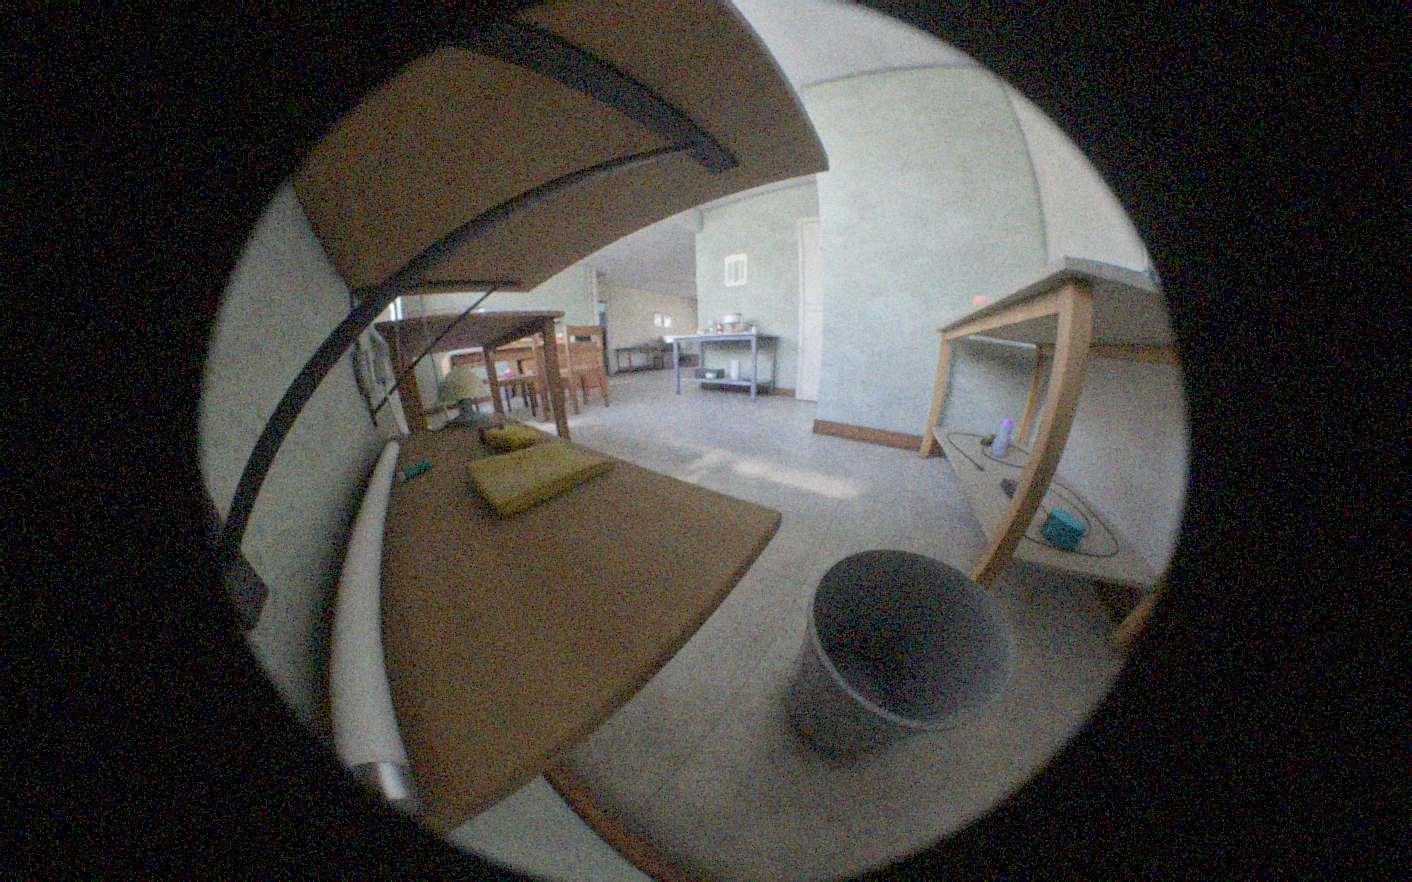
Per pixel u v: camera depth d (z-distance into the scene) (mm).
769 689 336
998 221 632
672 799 170
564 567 146
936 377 1059
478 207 205
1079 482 451
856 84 614
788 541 719
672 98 107
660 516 200
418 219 179
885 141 756
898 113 614
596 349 2411
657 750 242
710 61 71
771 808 149
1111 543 205
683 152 155
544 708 66
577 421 2142
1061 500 399
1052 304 208
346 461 189
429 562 132
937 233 859
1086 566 202
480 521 184
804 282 2315
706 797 173
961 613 222
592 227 331
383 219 146
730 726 279
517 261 408
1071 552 248
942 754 150
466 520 183
